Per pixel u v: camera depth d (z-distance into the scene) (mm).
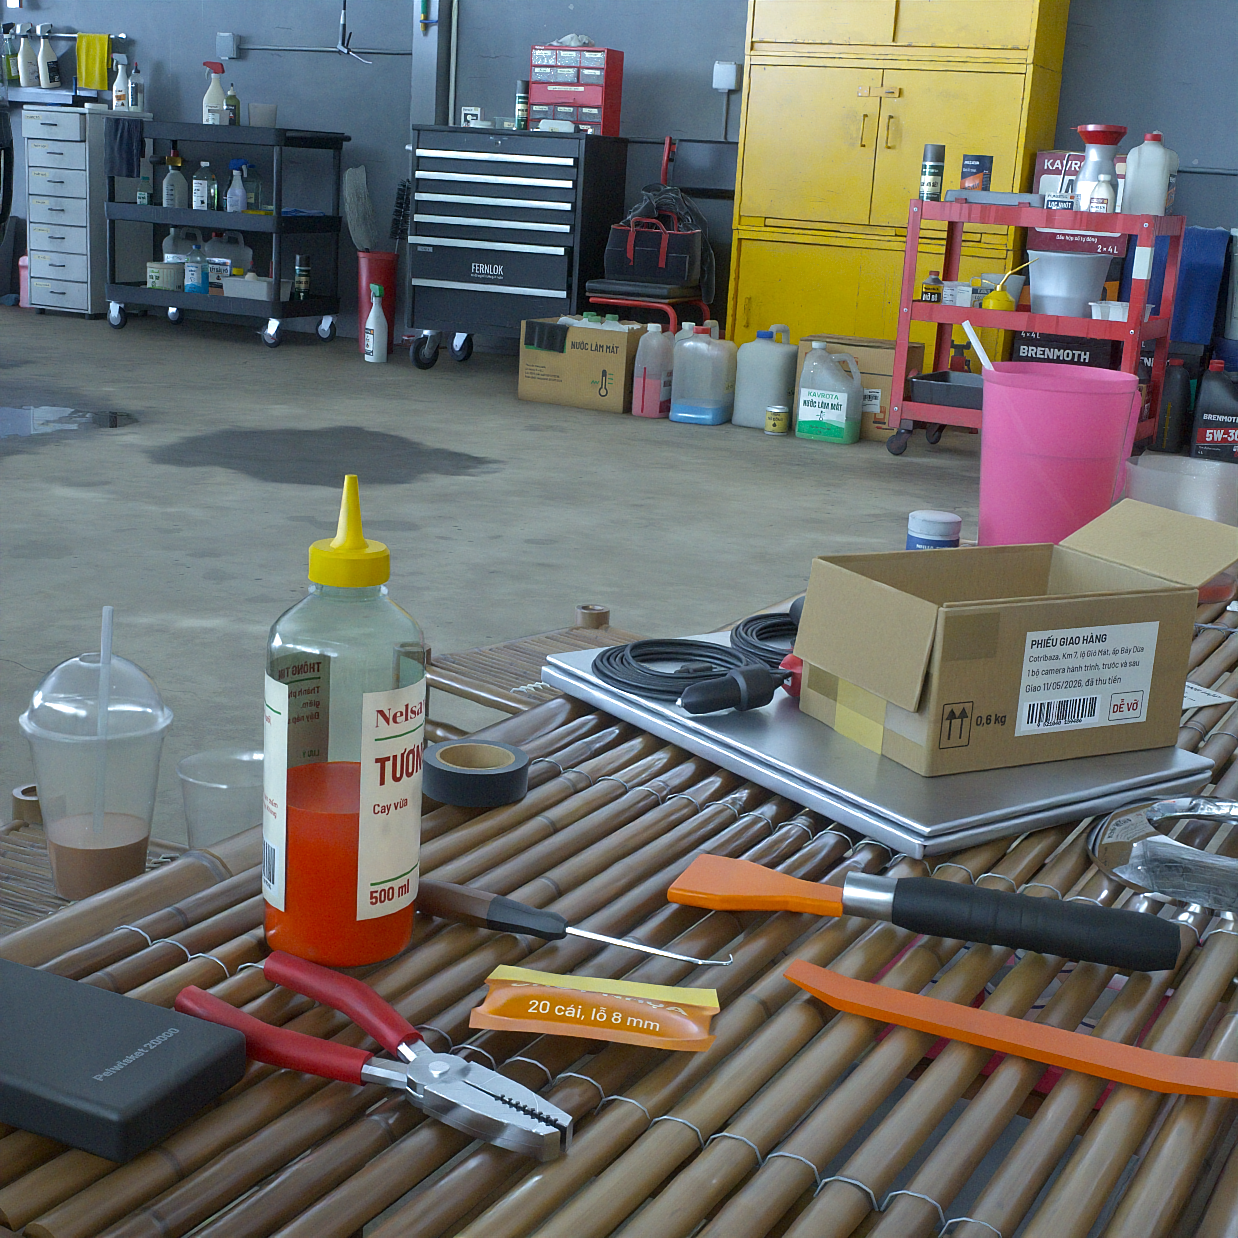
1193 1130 676
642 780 1038
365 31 7388
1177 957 797
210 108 7370
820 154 6164
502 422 5496
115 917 813
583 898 856
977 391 5159
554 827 954
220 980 763
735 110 6752
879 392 5560
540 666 1751
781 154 6225
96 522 3725
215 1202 600
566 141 6306
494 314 6541
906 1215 608
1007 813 950
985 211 5028
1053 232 5952
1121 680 1041
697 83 6797
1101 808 998
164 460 4492
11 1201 585
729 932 837
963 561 1131
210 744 2397
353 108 7486
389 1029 688
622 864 896
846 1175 630
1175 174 5027
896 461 5204
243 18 7638
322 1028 718
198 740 2410
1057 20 6001
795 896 837
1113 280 5896
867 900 831
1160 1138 671
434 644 2954
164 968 769
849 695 1050
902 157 6040
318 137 6974
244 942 785
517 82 6604
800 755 1017
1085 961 811
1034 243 5985
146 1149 631
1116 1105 690
